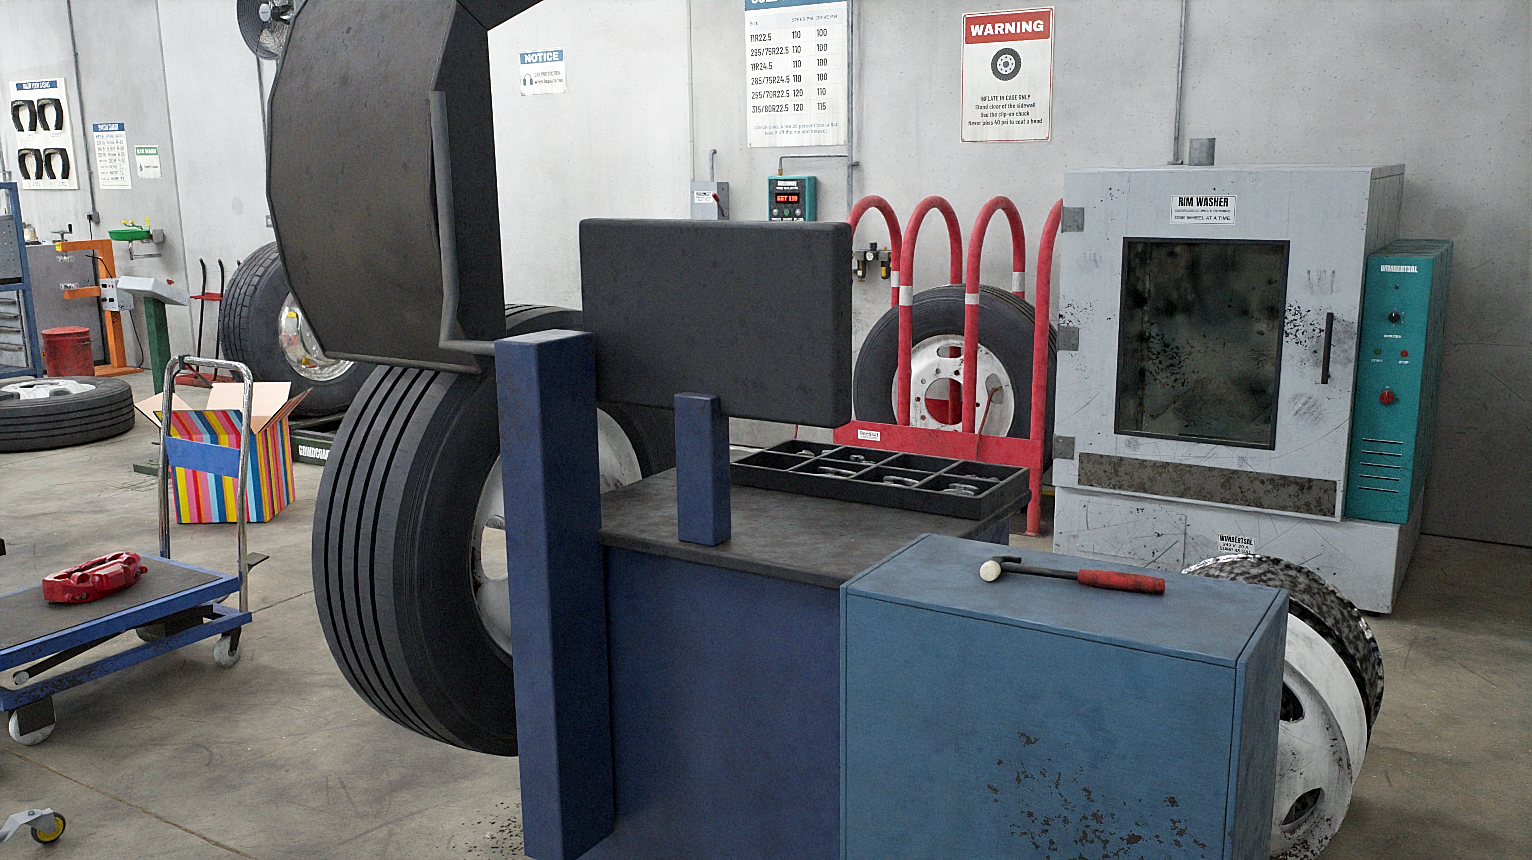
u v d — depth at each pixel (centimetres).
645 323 224.9
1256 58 529.0
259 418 601.3
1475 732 350.9
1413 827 302.6
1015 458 532.4
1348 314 417.8
